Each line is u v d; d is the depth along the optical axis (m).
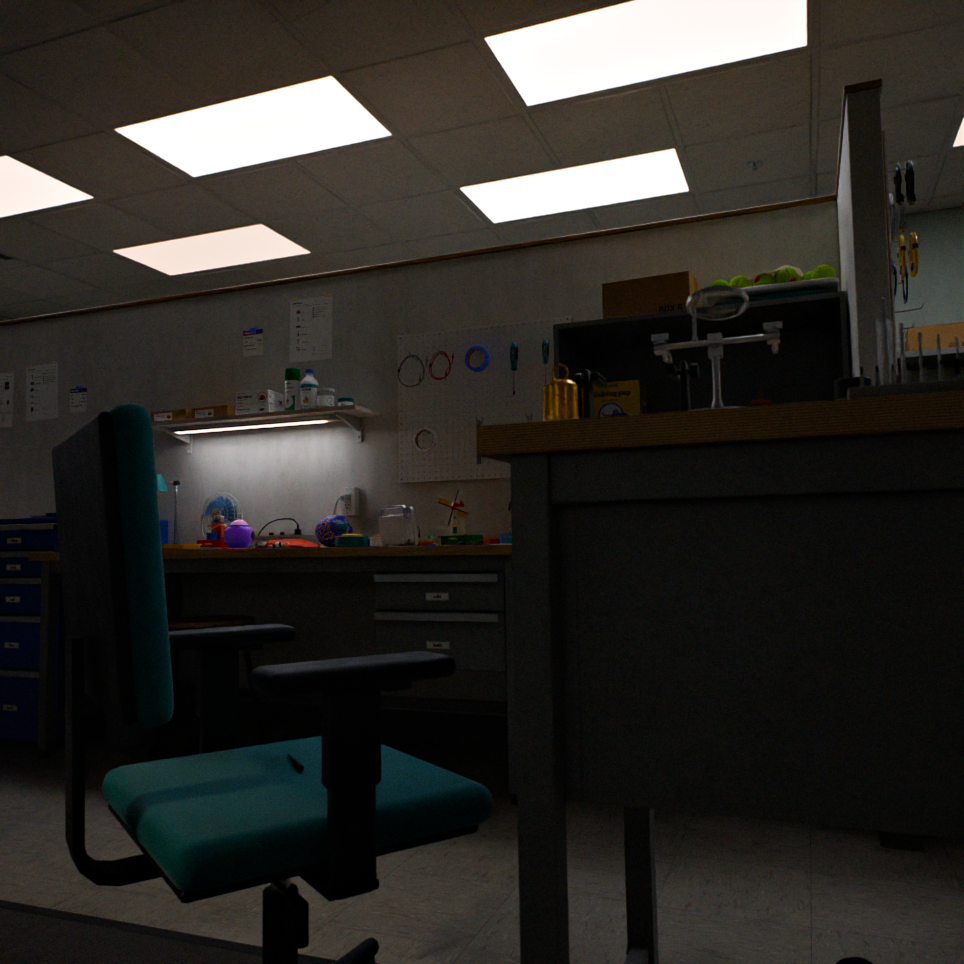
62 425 4.169
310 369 3.532
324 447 3.620
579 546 0.865
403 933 1.667
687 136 4.054
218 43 3.252
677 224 3.129
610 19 3.157
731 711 0.802
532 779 0.833
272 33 3.194
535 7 3.063
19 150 4.104
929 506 0.752
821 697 0.775
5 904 1.838
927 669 0.745
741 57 3.420
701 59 3.429
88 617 1.083
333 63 3.394
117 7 3.028
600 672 0.850
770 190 4.695
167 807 1.087
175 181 4.453
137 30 3.163
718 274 3.064
